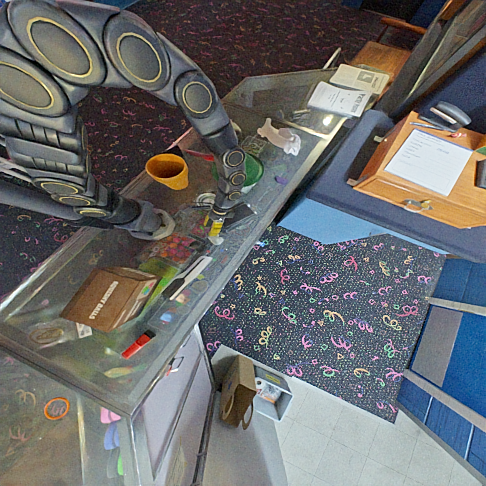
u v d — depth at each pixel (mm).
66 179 246
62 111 162
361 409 1266
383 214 594
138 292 469
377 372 1341
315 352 1366
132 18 124
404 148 539
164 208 1679
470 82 514
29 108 153
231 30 2549
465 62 531
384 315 1465
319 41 2549
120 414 476
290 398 1145
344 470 1167
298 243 1624
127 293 445
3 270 1459
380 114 733
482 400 970
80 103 2030
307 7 2802
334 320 1439
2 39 118
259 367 1316
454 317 1304
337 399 1279
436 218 587
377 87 872
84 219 434
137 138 1912
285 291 1493
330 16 2750
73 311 428
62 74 139
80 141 196
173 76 162
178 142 761
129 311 470
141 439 485
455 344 1207
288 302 1468
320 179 630
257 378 1162
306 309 1457
